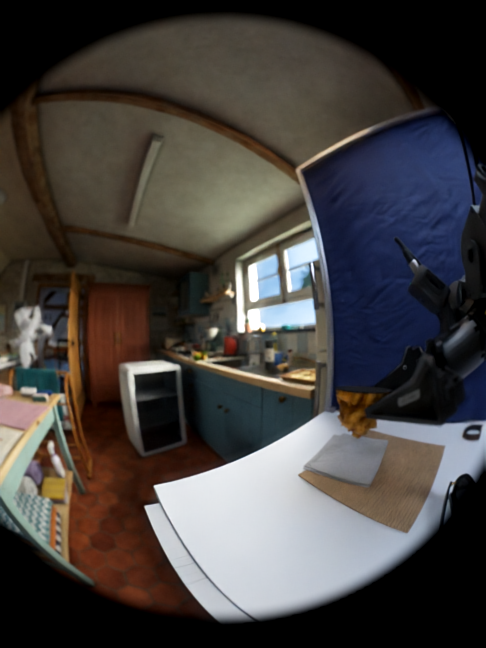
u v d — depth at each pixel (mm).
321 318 673
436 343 94
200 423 1693
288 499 207
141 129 708
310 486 227
